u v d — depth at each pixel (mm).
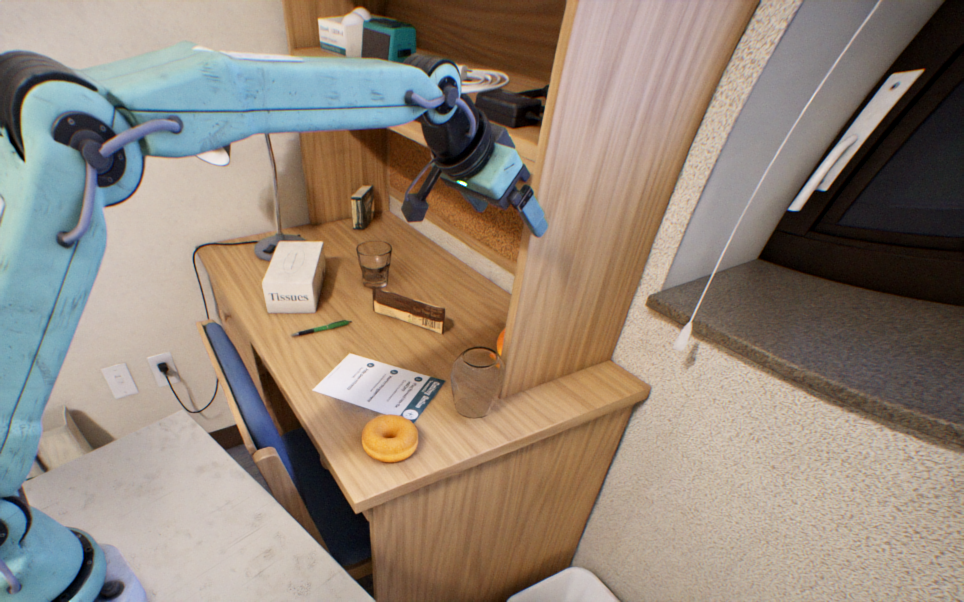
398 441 814
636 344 971
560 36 610
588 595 1279
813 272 899
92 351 1537
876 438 711
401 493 816
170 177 1359
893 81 800
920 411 651
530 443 897
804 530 822
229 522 754
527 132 731
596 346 979
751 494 873
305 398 965
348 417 922
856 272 860
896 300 824
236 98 414
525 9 958
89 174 379
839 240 866
